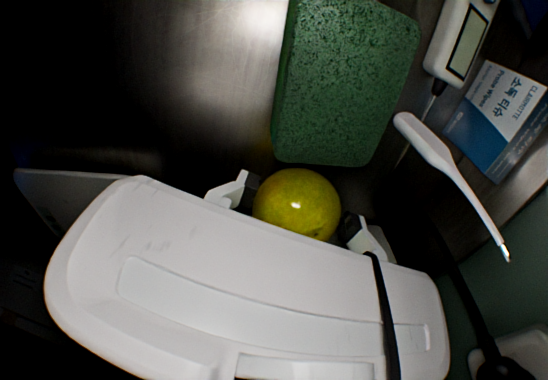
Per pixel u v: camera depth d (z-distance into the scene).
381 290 0.078
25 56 0.055
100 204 0.060
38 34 0.050
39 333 0.168
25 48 0.051
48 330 0.182
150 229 0.067
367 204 0.207
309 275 0.078
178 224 0.073
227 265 0.069
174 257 0.063
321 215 0.121
